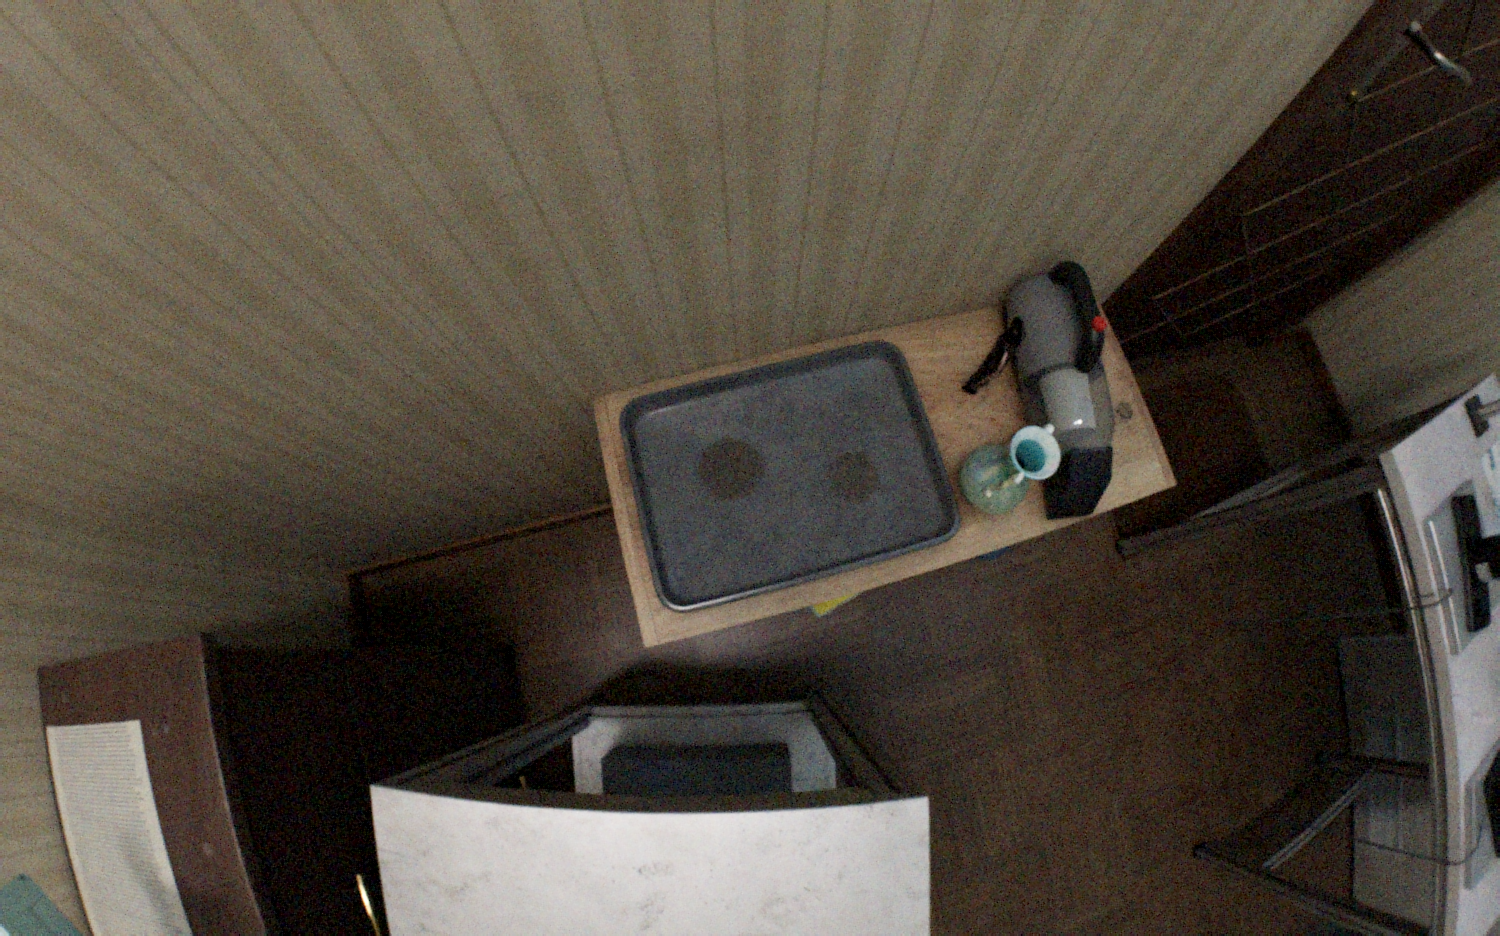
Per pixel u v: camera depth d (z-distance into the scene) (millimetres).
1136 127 392
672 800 432
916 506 631
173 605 609
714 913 373
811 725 950
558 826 391
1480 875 276
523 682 1108
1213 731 1048
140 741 328
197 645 358
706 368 685
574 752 945
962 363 681
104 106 141
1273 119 380
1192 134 404
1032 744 1065
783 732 947
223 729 352
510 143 298
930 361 682
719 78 296
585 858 384
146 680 346
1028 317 608
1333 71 290
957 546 622
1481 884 281
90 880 274
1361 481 528
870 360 677
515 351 527
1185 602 1135
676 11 244
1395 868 735
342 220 300
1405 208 647
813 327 652
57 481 383
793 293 568
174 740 333
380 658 657
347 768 514
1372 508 1144
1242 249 735
